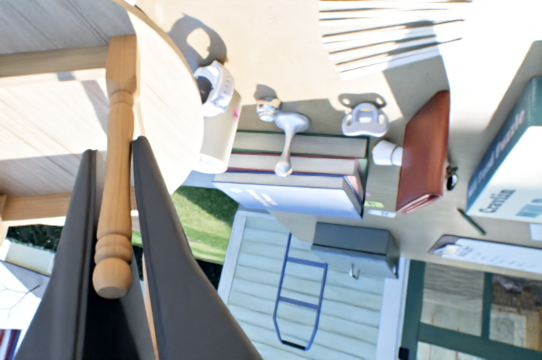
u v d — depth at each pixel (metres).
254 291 3.185
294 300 2.715
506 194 0.446
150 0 0.363
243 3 0.335
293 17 0.335
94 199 0.066
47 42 0.097
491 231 0.722
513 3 0.261
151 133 0.123
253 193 0.602
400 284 2.654
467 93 0.370
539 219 0.490
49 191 0.142
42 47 0.098
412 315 2.575
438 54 0.325
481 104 0.380
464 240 0.805
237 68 0.433
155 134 0.124
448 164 0.494
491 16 0.276
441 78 0.359
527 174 0.390
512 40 0.298
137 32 0.097
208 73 0.448
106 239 0.057
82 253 0.059
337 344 2.734
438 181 0.348
